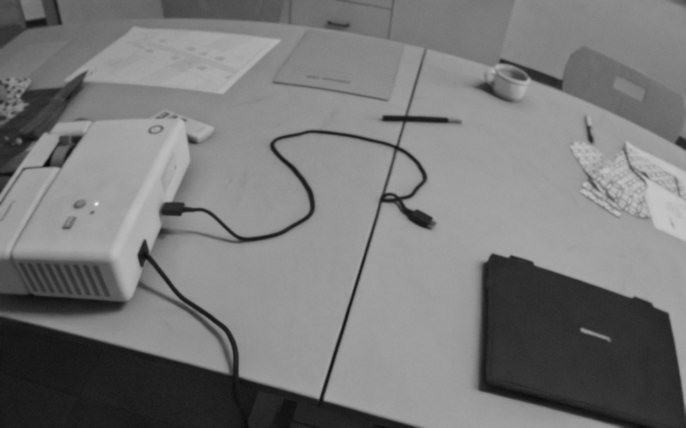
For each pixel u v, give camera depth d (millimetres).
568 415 622
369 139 830
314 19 2076
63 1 2295
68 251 587
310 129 846
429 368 645
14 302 687
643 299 684
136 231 628
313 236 732
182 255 716
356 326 669
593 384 613
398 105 893
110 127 696
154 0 2288
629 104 1068
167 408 1441
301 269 706
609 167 827
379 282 699
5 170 796
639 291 717
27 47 1081
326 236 733
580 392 608
